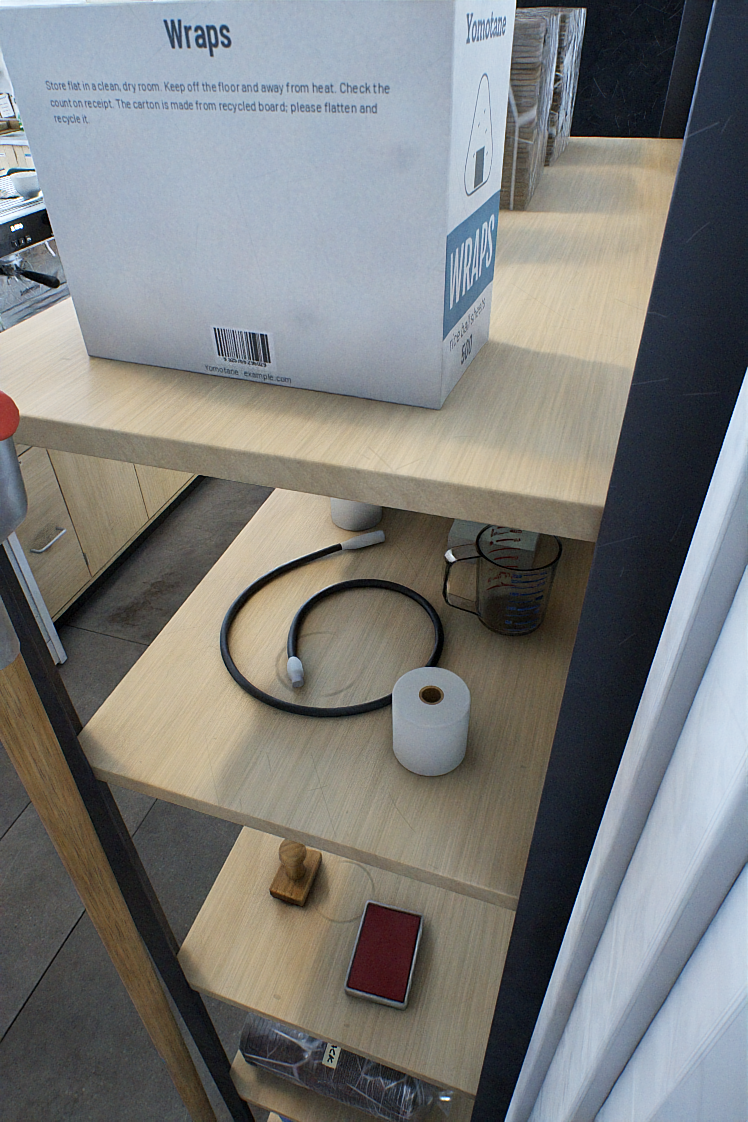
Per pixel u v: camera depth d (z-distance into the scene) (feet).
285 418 1.056
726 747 0.538
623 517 0.842
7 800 6.630
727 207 0.625
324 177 0.920
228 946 2.666
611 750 1.089
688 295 0.677
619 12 4.129
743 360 0.695
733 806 0.514
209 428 1.038
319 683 1.944
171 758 1.765
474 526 2.328
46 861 6.147
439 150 0.852
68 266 1.161
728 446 0.579
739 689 0.533
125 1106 4.766
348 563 2.351
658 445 0.775
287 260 1.007
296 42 0.840
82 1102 4.790
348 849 1.578
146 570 9.256
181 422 1.055
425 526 2.502
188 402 1.107
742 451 0.532
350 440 0.998
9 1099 4.814
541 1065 1.357
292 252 0.997
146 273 1.110
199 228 1.029
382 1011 2.482
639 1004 0.735
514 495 0.889
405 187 0.891
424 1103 3.343
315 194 0.937
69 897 5.893
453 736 1.627
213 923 2.734
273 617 2.157
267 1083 3.422
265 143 0.923
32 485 7.335
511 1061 1.976
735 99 0.579
